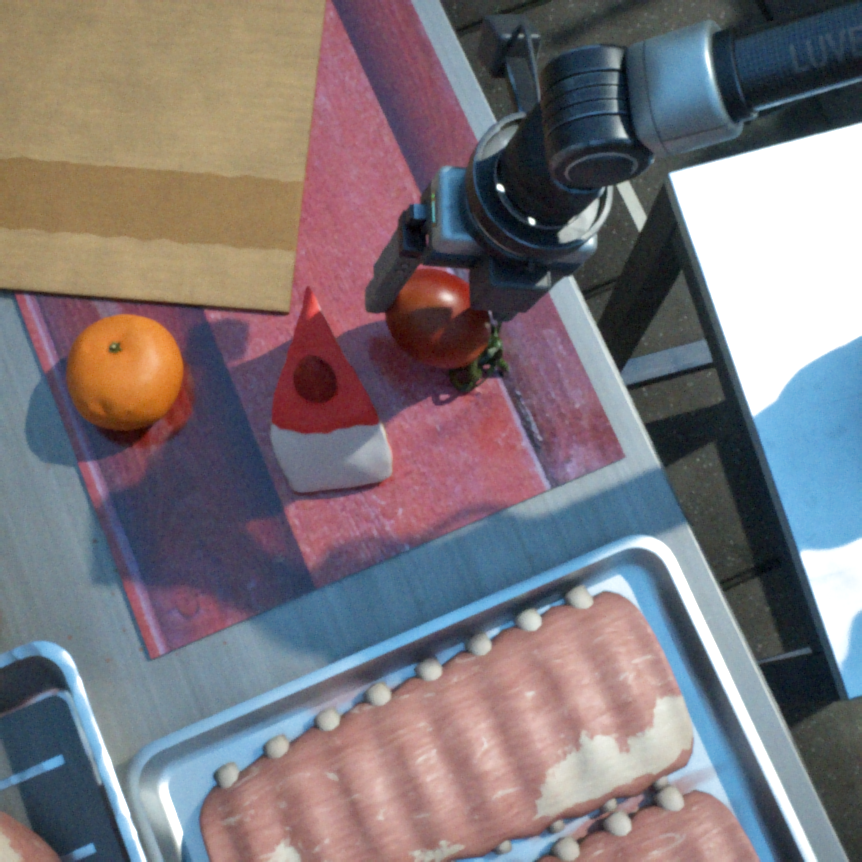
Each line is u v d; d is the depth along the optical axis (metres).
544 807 0.726
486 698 0.737
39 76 0.842
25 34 0.848
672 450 1.721
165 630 0.766
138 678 0.763
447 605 0.774
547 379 0.803
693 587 0.778
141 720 0.757
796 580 0.944
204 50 0.847
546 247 0.597
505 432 0.795
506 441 0.794
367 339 0.808
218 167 0.829
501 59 0.631
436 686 0.744
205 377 0.801
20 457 0.792
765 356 0.954
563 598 0.775
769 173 0.987
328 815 0.716
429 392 0.801
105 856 0.740
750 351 0.955
